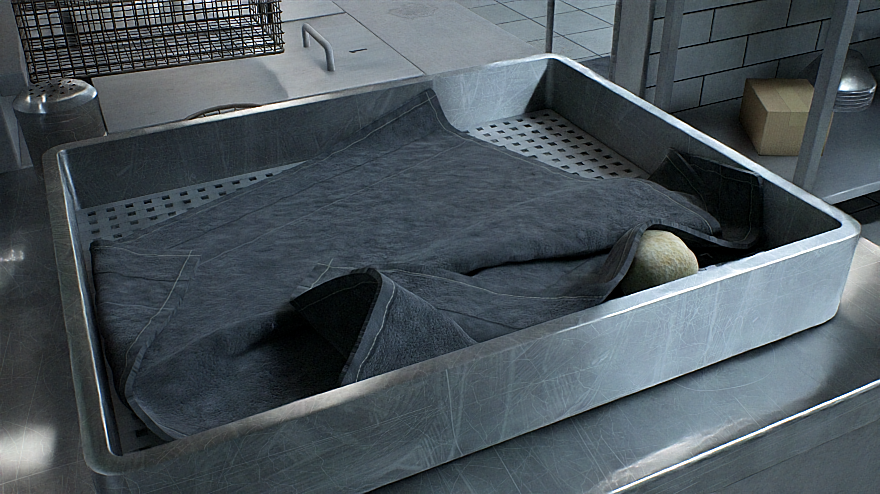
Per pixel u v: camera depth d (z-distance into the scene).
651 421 0.512
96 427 0.411
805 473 0.561
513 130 0.865
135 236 0.666
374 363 0.469
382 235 0.660
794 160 2.225
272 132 0.756
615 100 0.768
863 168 2.179
